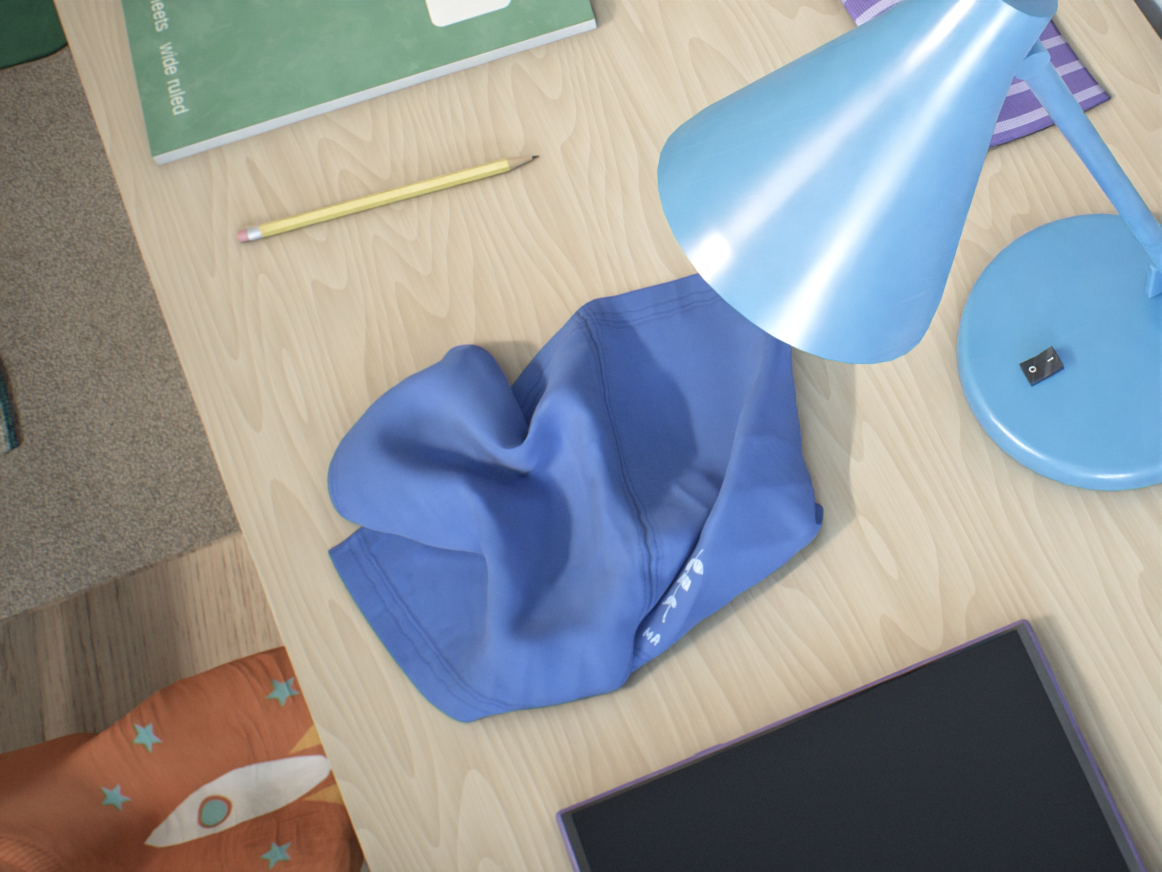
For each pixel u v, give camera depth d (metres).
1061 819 0.981
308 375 1.124
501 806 1.004
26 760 1.261
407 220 1.171
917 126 0.777
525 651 1.011
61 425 1.935
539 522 1.067
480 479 1.062
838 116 0.782
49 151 2.090
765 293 0.794
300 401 1.116
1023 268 1.125
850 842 0.979
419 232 1.167
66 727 1.321
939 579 1.057
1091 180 1.174
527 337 1.132
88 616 1.359
